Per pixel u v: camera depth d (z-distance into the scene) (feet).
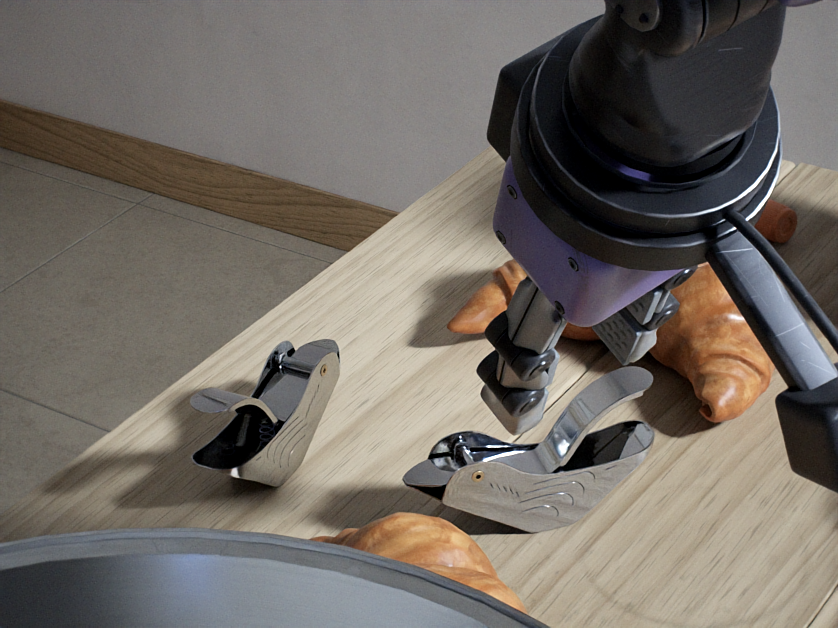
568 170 1.606
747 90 1.563
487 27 7.673
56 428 7.511
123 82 8.929
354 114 8.257
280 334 2.714
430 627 1.448
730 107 1.562
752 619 2.181
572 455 2.365
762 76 1.565
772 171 1.662
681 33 1.401
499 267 2.674
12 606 1.494
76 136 9.237
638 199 1.599
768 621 2.177
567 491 2.306
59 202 9.078
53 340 8.053
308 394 2.427
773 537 2.305
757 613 2.189
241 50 8.441
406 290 2.806
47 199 9.106
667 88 1.506
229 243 8.707
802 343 1.622
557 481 2.293
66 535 1.498
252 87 8.505
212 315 8.191
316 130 8.416
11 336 8.087
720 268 1.636
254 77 8.472
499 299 2.641
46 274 8.514
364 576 1.467
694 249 1.629
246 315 8.184
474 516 2.355
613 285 1.693
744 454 2.448
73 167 9.349
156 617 1.513
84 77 9.056
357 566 1.474
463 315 2.634
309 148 8.486
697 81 1.522
